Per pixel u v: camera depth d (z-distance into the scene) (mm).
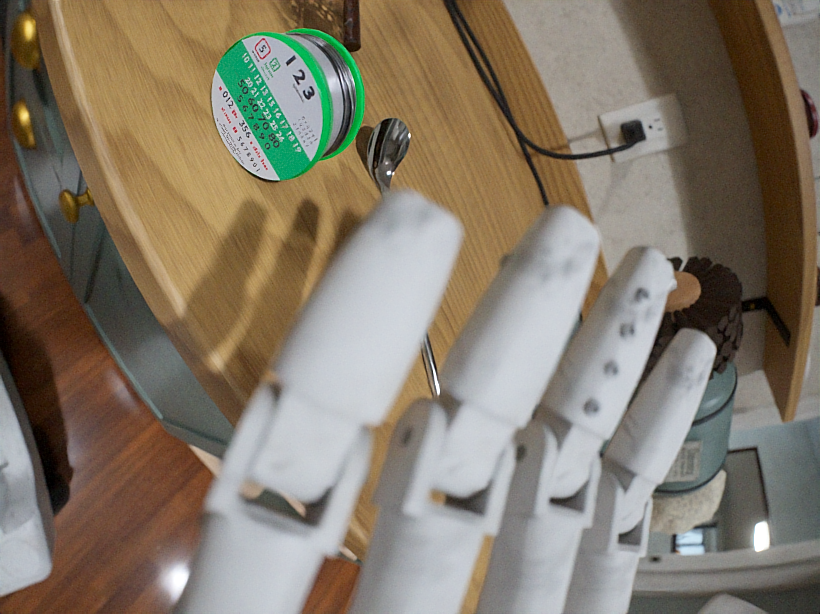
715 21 248
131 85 81
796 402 304
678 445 52
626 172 416
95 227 274
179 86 95
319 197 143
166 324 103
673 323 228
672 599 870
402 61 223
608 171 429
